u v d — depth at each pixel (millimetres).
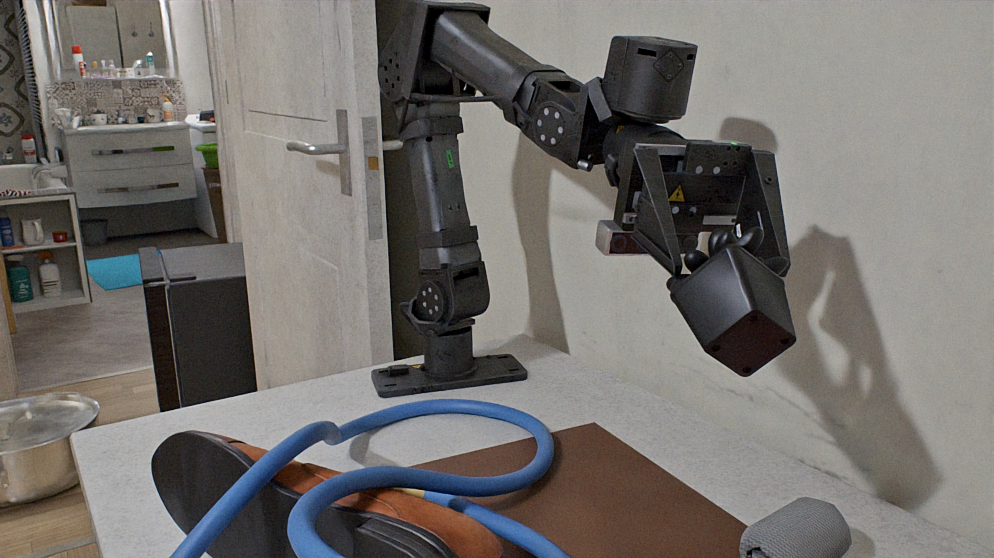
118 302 4199
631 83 670
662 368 956
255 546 602
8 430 2282
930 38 631
